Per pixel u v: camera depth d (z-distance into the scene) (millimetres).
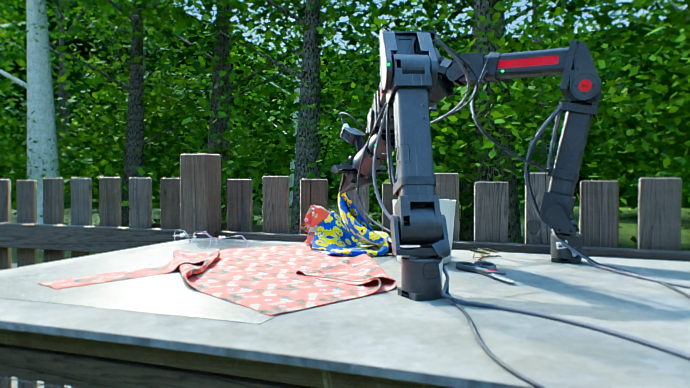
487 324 661
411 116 861
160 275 983
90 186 1871
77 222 1886
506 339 601
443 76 1248
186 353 651
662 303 781
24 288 873
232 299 780
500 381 477
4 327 684
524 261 1161
